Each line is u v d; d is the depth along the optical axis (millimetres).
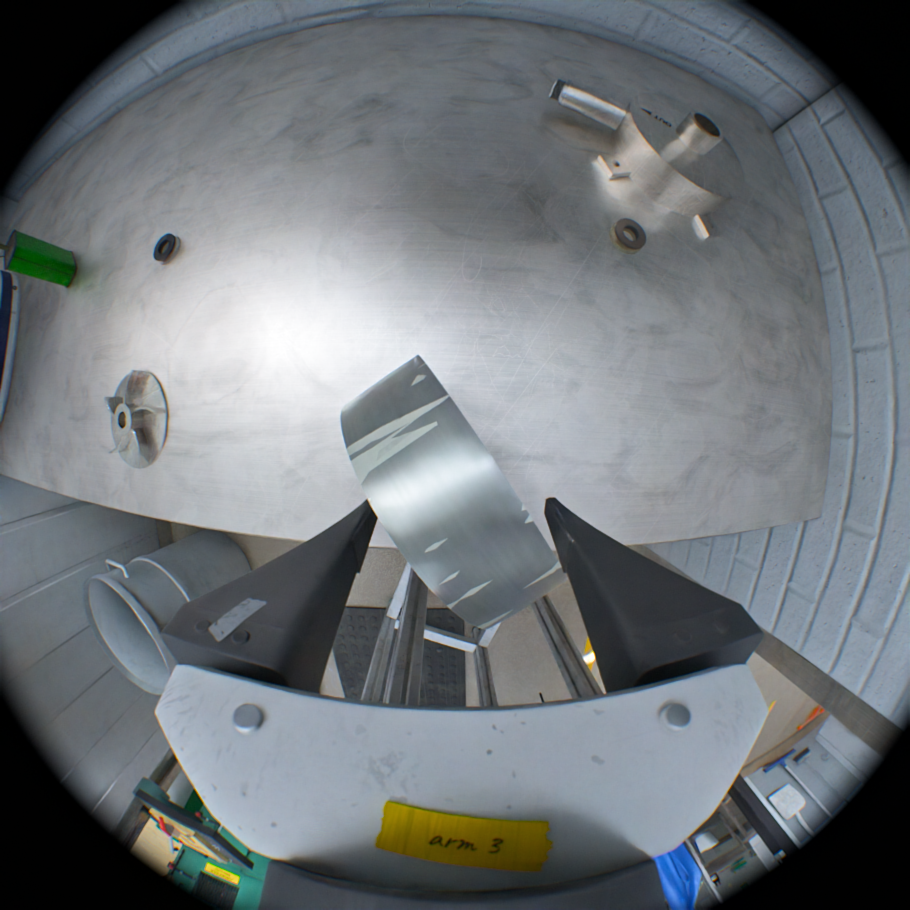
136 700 666
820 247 284
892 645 136
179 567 817
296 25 196
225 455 261
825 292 301
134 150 209
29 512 415
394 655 468
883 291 186
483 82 237
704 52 185
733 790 1396
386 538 274
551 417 272
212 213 238
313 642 73
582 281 264
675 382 275
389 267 255
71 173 190
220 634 59
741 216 263
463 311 262
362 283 255
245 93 218
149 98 192
